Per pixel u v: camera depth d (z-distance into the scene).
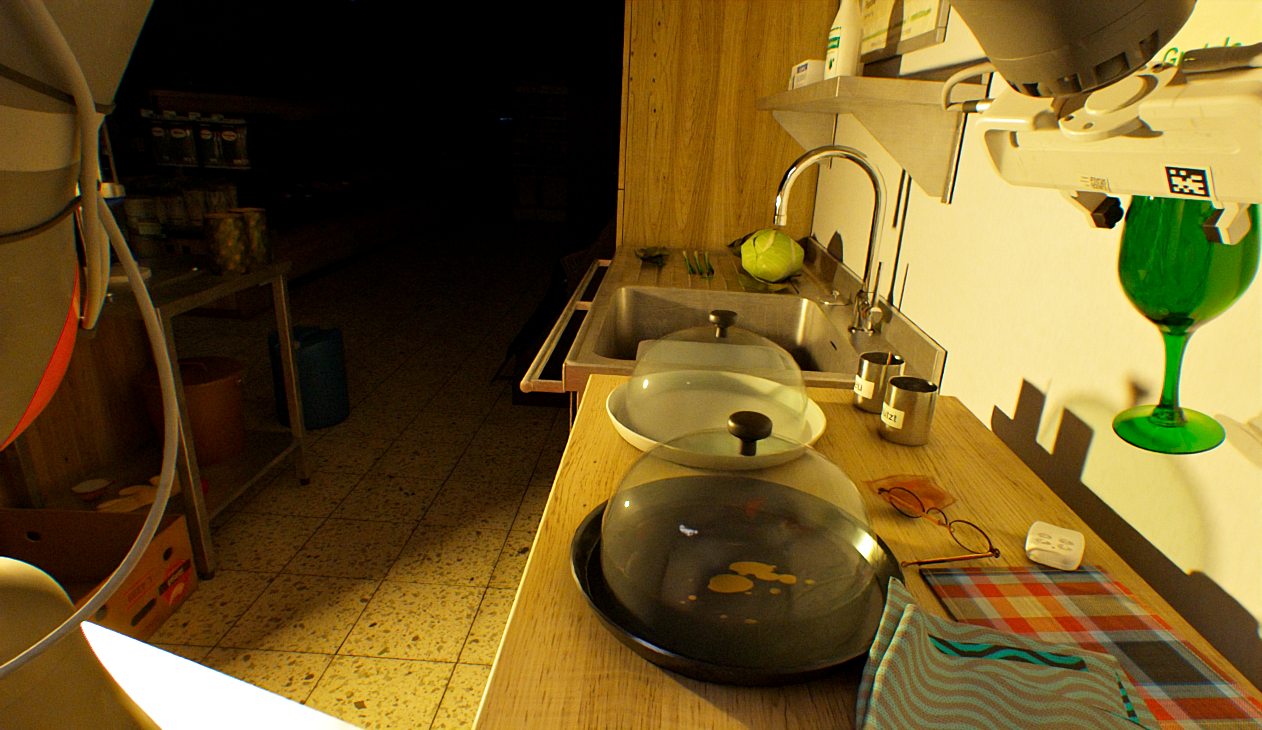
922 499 0.670
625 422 0.795
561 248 7.155
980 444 0.802
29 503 1.877
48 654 0.459
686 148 2.168
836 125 1.982
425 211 7.516
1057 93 0.389
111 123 4.383
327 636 1.771
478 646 1.770
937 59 1.229
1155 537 0.627
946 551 0.590
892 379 0.810
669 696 0.424
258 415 2.992
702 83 2.103
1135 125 0.400
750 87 2.103
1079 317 0.763
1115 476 0.687
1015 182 0.522
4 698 0.431
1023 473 0.737
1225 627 0.547
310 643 1.745
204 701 0.635
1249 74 0.349
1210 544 0.566
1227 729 0.420
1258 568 0.521
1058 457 0.787
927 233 1.233
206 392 2.095
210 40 10.684
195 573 1.900
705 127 2.146
